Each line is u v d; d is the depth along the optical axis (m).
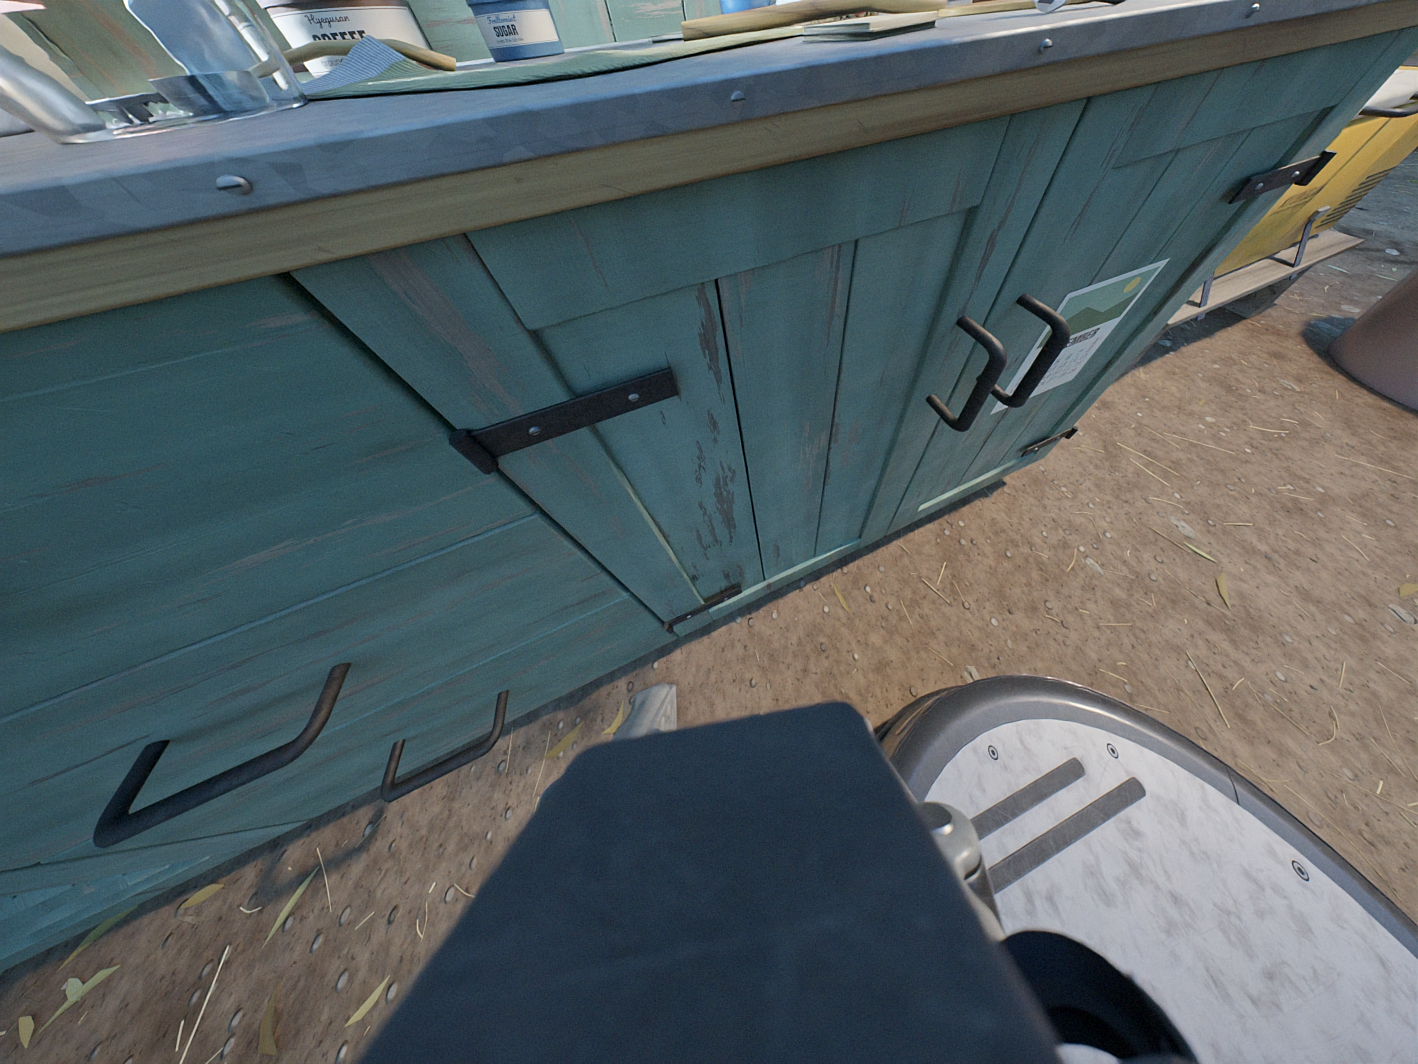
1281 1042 0.237
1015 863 0.294
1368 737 0.462
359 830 0.478
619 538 0.293
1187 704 0.496
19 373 0.107
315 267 0.117
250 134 0.104
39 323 0.093
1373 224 1.298
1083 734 0.341
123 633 0.176
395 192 0.102
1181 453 0.750
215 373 0.125
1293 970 0.254
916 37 0.149
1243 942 0.263
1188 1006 0.248
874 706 0.521
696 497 0.311
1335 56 0.248
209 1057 0.376
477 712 0.417
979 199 0.208
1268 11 0.178
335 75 0.204
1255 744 0.466
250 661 0.222
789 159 0.138
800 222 0.174
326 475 0.164
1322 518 0.644
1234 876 0.282
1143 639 0.548
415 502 0.192
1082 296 0.343
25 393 0.110
